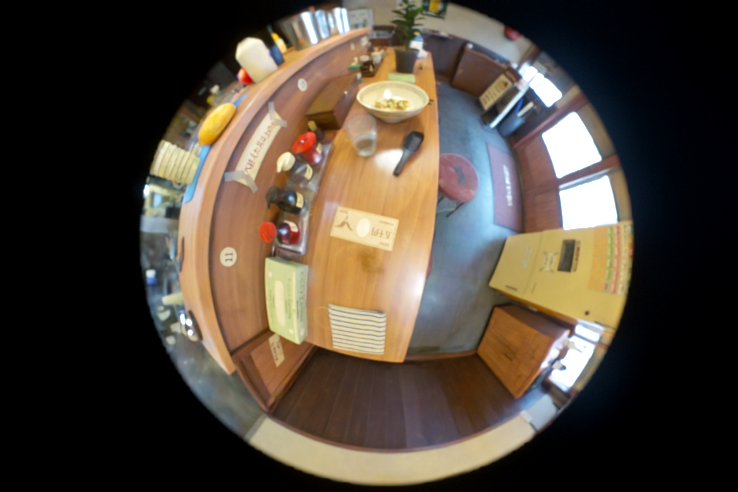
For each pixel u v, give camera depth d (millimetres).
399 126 312
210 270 105
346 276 298
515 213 1118
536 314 698
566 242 385
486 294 1096
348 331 288
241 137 112
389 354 289
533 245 697
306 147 238
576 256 280
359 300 295
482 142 1160
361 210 303
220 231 128
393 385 661
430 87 323
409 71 315
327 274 298
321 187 306
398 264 298
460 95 1202
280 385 349
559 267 394
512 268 845
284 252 300
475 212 1127
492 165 1139
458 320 1089
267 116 142
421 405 462
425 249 299
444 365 881
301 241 296
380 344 282
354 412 378
